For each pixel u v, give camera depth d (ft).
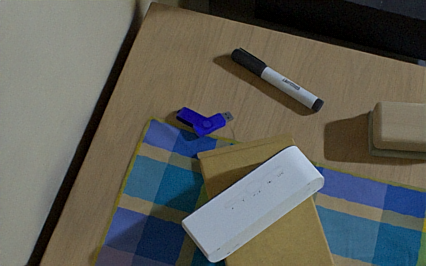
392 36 4.070
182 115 2.937
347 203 2.794
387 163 2.874
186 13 3.222
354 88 3.035
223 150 2.884
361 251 2.703
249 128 2.952
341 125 2.954
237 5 4.417
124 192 2.823
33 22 2.248
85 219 2.778
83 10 2.640
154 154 2.898
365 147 2.907
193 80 3.061
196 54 3.121
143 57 3.117
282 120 2.968
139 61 3.107
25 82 2.306
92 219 2.777
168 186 2.833
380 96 3.016
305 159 2.685
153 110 2.996
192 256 2.703
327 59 3.103
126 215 2.781
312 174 2.636
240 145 2.894
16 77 2.231
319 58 3.105
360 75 3.064
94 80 2.965
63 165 2.864
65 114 2.737
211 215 2.552
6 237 2.483
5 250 2.505
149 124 2.961
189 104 3.007
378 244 2.715
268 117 2.975
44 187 2.719
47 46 2.403
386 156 2.873
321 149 2.905
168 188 2.829
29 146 2.474
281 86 2.992
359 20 4.039
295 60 3.102
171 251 2.713
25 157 2.465
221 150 2.884
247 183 2.607
